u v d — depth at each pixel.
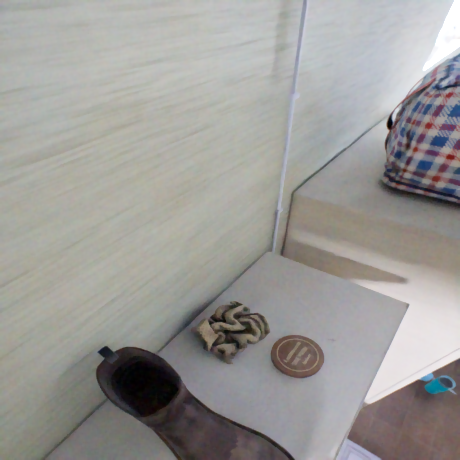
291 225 0.667
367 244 0.588
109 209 0.262
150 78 0.228
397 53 0.684
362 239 0.586
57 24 0.167
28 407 0.309
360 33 0.477
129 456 0.375
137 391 0.408
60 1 0.163
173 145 0.283
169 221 0.338
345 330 0.501
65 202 0.226
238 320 0.504
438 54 1.207
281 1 0.298
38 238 0.223
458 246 0.487
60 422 0.370
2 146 0.176
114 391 0.338
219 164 0.358
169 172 0.298
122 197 0.267
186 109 0.273
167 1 0.209
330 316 0.523
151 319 0.418
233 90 0.310
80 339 0.320
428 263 0.542
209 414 0.354
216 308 0.545
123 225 0.285
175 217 0.343
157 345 0.474
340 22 0.409
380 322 0.510
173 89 0.250
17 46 0.158
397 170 0.554
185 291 0.455
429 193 0.536
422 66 0.961
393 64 0.703
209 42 0.255
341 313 0.527
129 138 0.241
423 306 0.627
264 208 0.533
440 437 1.794
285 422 0.398
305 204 0.601
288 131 0.436
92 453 0.379
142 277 0.352
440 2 0.746
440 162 0.478
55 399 0.338
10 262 0.215
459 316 0.593
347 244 0.617
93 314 0.316
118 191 0.260
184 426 0.317
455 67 0.525
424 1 0.645
